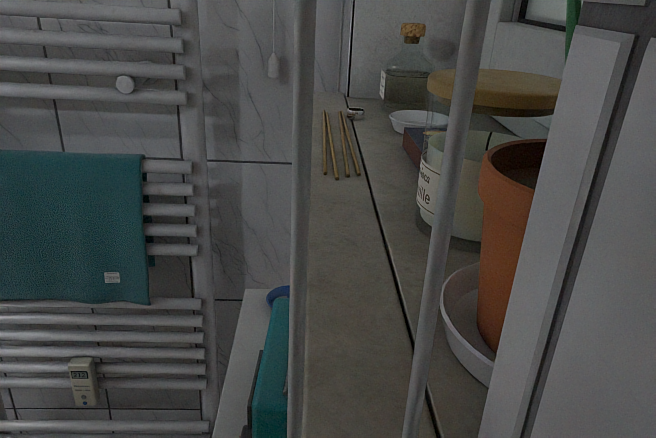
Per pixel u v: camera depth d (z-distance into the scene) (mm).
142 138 905
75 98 767
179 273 1024
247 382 603
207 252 910
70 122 891
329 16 826
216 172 935
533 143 230
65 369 982
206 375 1025
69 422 1050
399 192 389
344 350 220
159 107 882
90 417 1180
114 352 970
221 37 836
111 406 1168
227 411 562
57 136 900
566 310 101
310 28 60
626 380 80
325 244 307
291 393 83
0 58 743
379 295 259
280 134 907
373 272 280
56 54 843
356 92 700
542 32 453
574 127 97
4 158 799
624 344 80
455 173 68
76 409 1170
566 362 97
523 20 545
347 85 697
